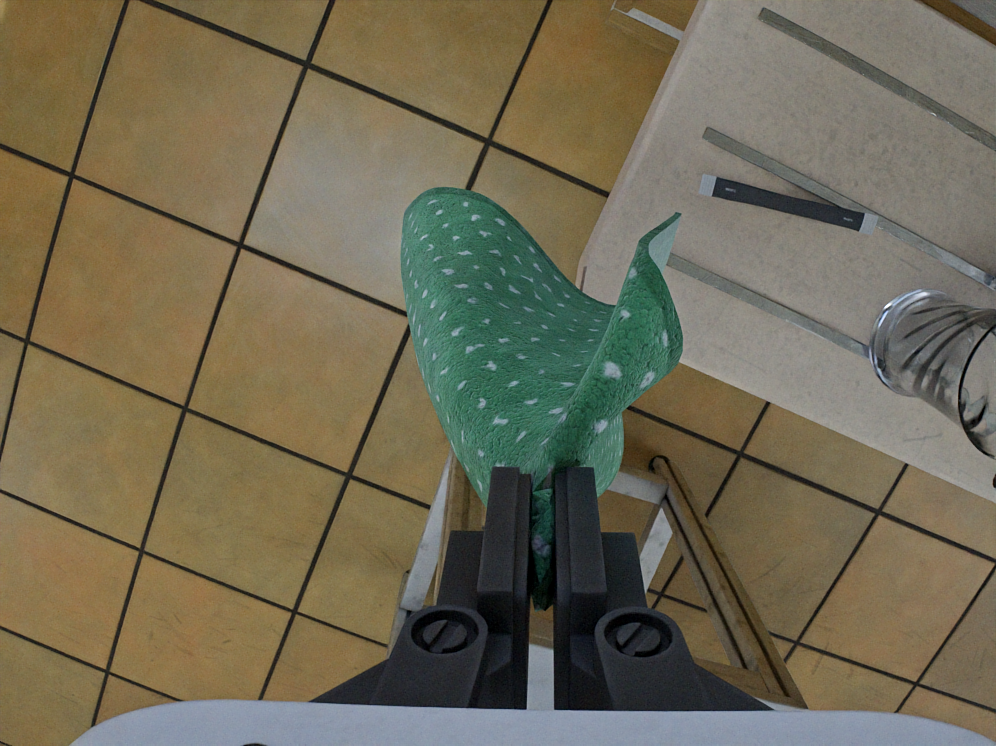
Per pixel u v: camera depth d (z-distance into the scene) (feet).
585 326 0.794
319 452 4.612
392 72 4.038
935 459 1.694
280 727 0.245
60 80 4.007
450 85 4.061
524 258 0.861
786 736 0.237
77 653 4.997
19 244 4.246
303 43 3.989
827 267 1.572
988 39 1.645
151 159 4.136
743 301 1.590
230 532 4.751
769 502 4.741
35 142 4.093
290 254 4.292
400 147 4.145
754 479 4.697
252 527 4.742
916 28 1.442
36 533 4.747
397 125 4.113
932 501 4.763
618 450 1.096
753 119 1.491
